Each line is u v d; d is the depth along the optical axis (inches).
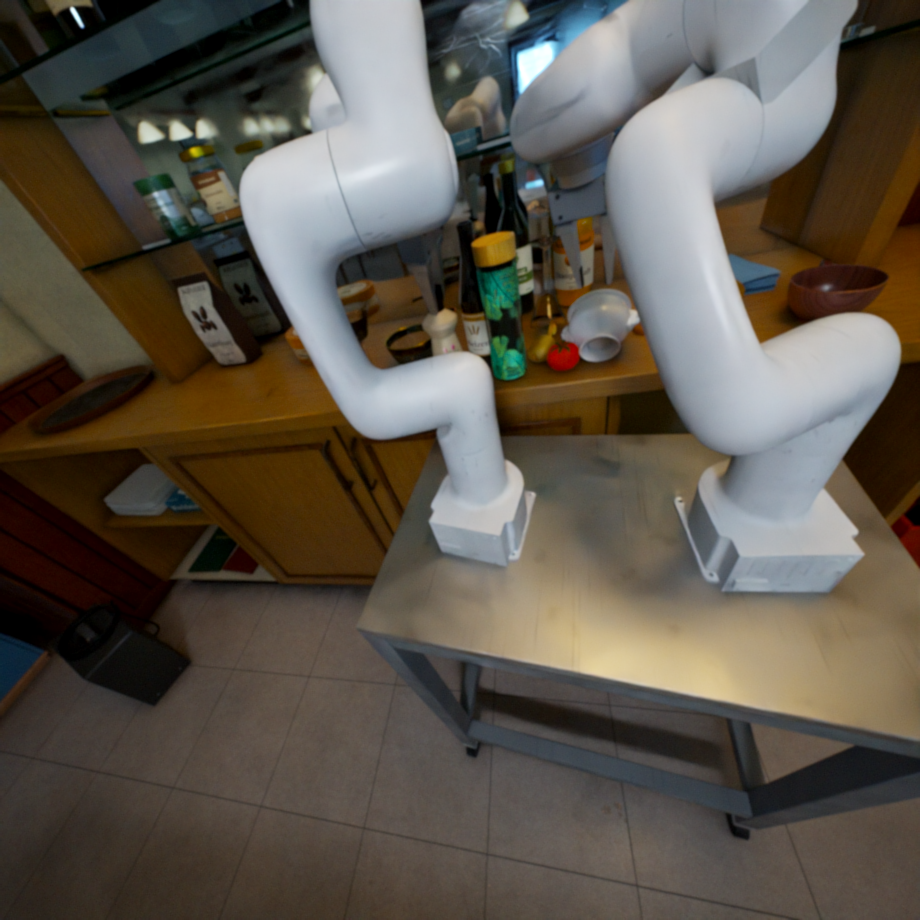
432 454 28.72
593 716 39.64
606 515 20.99
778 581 15.62
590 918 30.02
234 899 35.68
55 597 51.98
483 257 21.55
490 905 31.73
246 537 47.92
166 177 32.35
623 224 11.04
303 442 34.29
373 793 39.17
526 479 24.47
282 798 40.69
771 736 35.34
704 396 10.89
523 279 33.03
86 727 52.00
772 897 28.76
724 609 16.09
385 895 33.58
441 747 40.74
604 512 21.17
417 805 37.64
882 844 29.37
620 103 13.34
